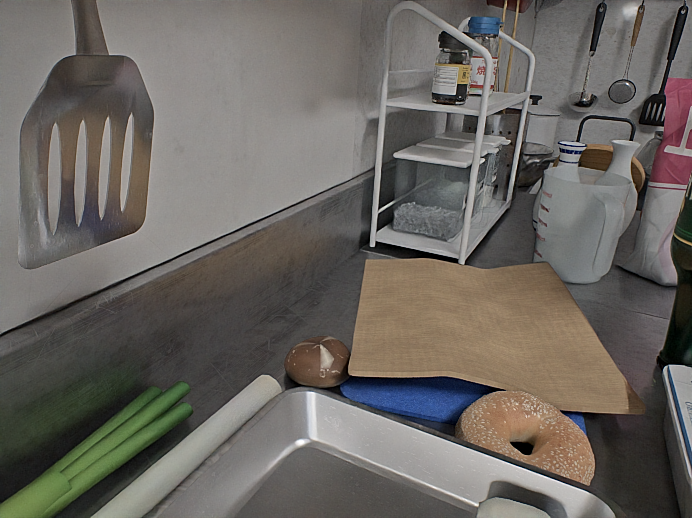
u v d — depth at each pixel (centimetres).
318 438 35.9
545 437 34.4
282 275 53.1
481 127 59.1
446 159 65.4
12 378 29.1
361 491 32.4
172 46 36.3
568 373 42.9
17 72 27.5
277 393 38.5
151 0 34.0
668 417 37.5
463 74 61.1
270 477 33.1
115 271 36.0
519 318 52.0
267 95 47.2
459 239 70.7
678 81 60.0
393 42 69.8
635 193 77.2
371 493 32.3
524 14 143.6
